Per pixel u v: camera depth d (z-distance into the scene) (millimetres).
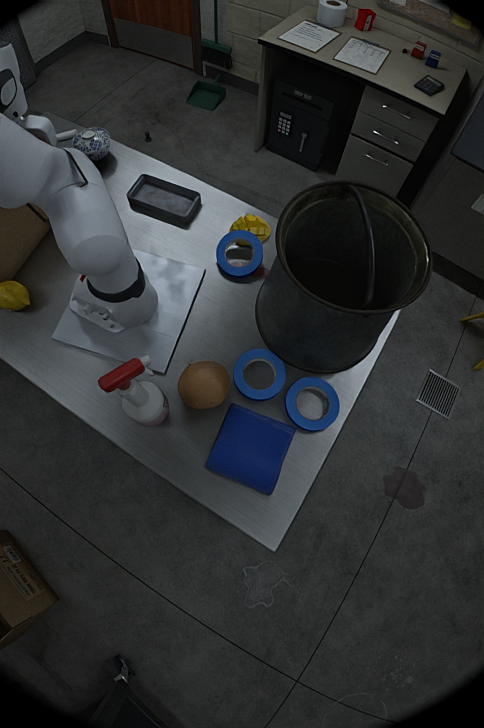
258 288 923
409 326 1899
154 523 1529
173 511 1550
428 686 1295
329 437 796
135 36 2578
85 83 2568
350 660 1350
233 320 889
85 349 844
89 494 1560
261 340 873
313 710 1271
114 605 1405
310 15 1719
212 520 1542
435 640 1374
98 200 528
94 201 522
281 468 770
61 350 848
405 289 691
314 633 1389
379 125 1681
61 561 1456
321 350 749
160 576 1454
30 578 1344
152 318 874
